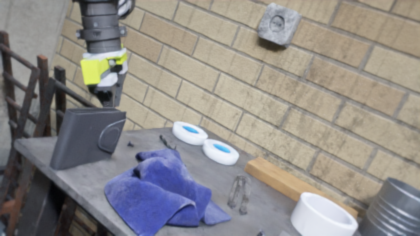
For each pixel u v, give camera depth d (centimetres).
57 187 49.9
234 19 94.1
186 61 102.1
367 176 79.4
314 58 84.2
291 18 83.0
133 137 67.8
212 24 97.4
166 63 105.6
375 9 77.5
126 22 112.8
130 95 113.0
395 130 76.3
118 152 58.8
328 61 82.6
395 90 76.1
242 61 93.4
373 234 65.0
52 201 52.0
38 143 51.0
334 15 81.7
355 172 80.6
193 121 101.6
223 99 96.6
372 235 65.2
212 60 97.8
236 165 76.4
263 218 57.3
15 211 102.4
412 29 74.2
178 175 45.6
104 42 53.9
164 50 105.8
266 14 86.0
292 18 82.9
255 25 91.2
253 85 92.1
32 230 52.3
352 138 80.6
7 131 128.6
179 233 43.9
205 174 64.9
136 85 111.7
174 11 103.5
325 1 82.5
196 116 101.0
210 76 98.3
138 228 40.7
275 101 89.3
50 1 119.4
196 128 83.6
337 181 82.6
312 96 84.7
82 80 123.7
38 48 123.6
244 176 70.1
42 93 100.8
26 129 135.0
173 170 47.9
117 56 54.7
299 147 86.7
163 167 45.2
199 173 64.2
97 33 53.3
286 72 87.6
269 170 75.0
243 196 60.6
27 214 52.7
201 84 99.8
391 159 76.9
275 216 59.9
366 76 78.8
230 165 74.9
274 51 89.0
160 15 106.1
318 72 83.8
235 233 49.4
